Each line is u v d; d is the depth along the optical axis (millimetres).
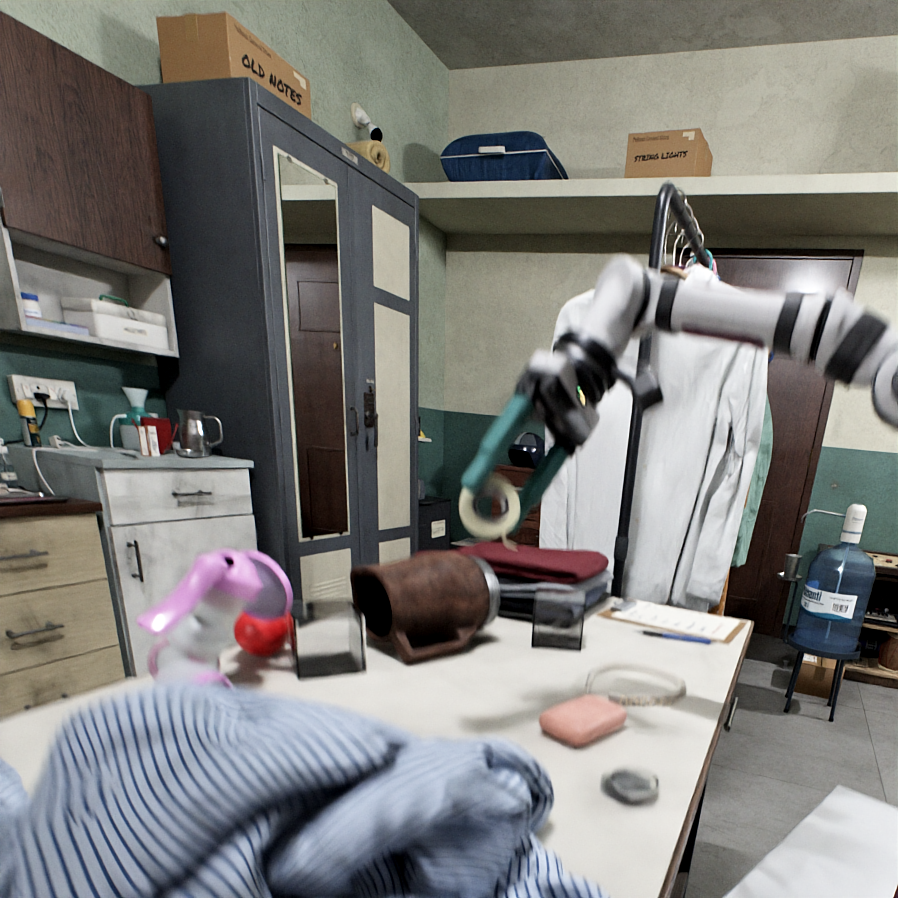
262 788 297
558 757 614
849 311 514
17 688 1682
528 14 2969
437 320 3860
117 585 1897
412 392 2914
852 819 838
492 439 546
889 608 3337
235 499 2216
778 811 1946
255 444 2256
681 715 742
